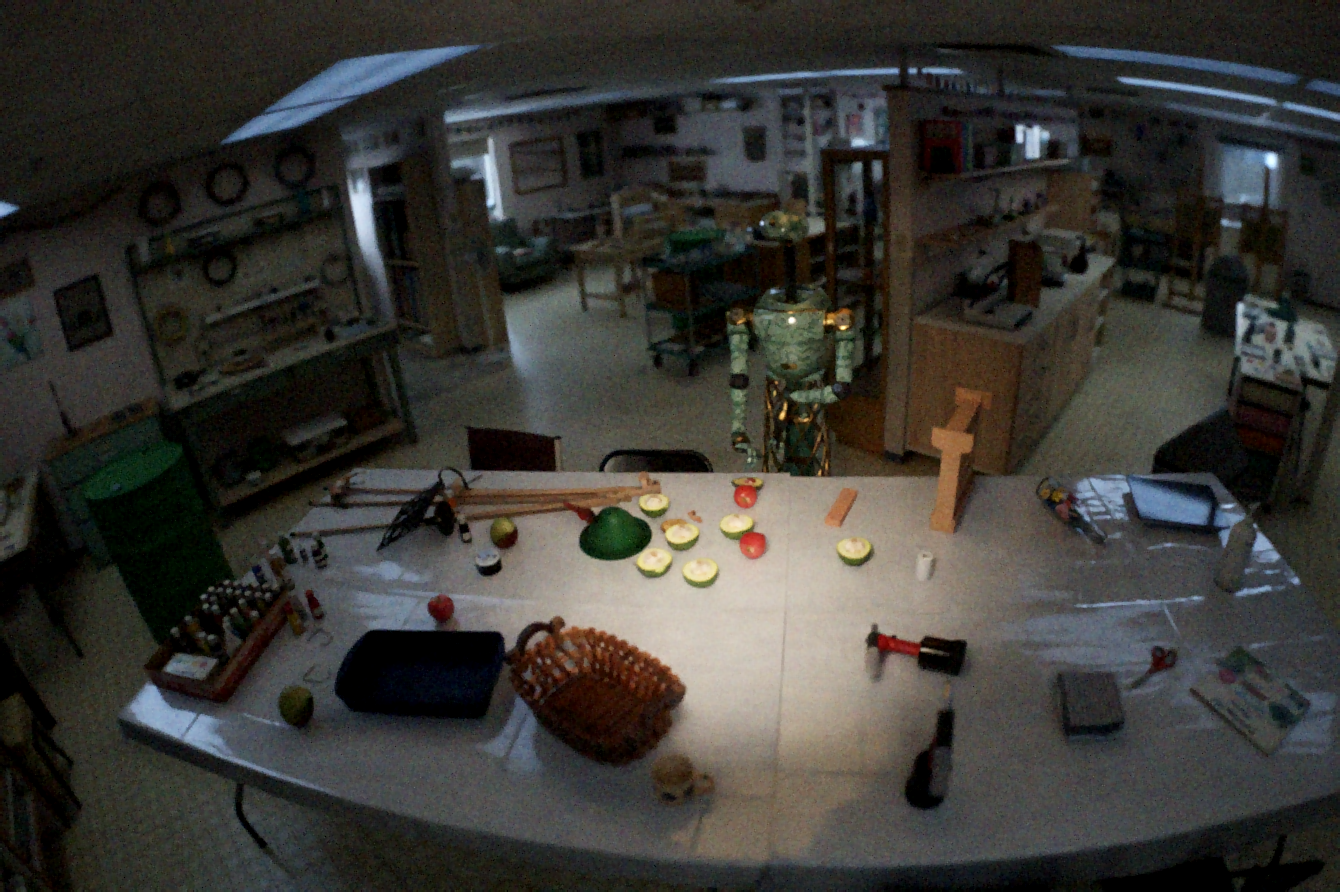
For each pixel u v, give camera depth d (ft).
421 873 6.065
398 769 4.630
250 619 6.136
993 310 11.130
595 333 22.186
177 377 12.632
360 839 6.427
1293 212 20.522
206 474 12.317
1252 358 9.821
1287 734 3.513
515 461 9.393
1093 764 3.925
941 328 11.293
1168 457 8.002
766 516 7.386
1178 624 4.921
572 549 7.162
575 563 6.933
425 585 6.762
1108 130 25.954
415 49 6.109
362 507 8.322
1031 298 11.633
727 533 6.913
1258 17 3.229
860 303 22.473
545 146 30.744
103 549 11.474
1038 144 13.960
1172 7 3.809
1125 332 18.751
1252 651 4.376
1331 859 3.891
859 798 4.121
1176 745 3.835
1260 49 4.453
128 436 11.503
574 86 15.979
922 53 10.612
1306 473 9.443
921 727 4.587
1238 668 4.225
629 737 4.226
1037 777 3.960
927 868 3.596
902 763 4.324
